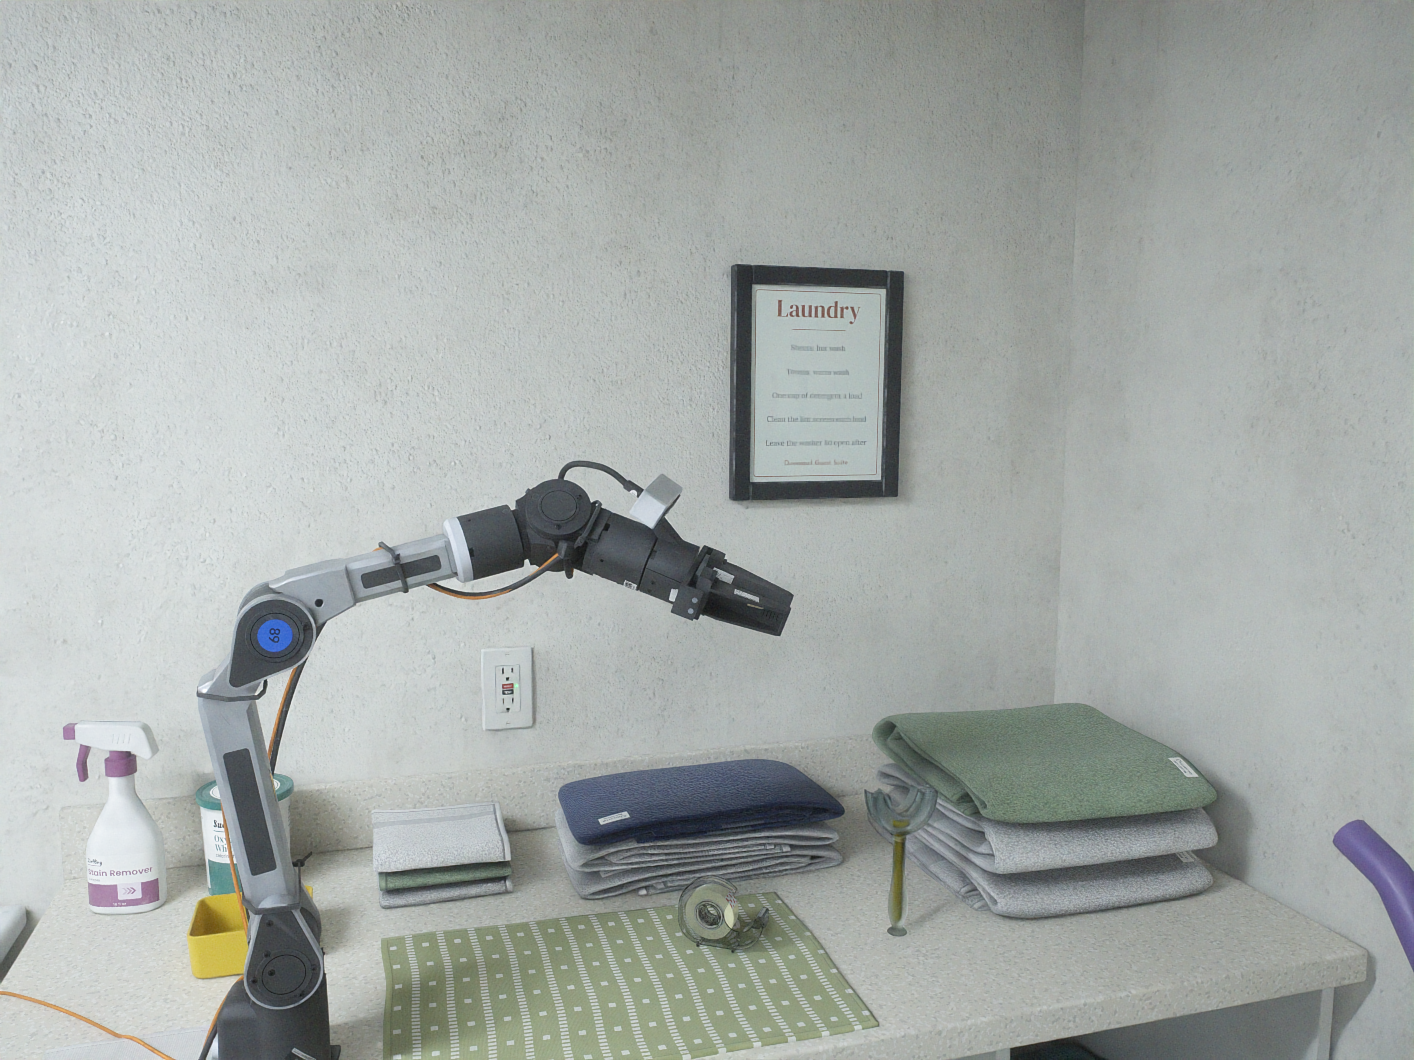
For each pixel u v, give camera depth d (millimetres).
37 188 1303
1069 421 1742
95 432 1351
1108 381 1648
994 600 1749
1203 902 1335
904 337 1651
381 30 1392
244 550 1416
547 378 1503
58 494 1347
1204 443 1464
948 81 1623
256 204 1374
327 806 1463
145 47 1319
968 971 1171
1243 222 1388
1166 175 1517
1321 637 1294
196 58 1336
